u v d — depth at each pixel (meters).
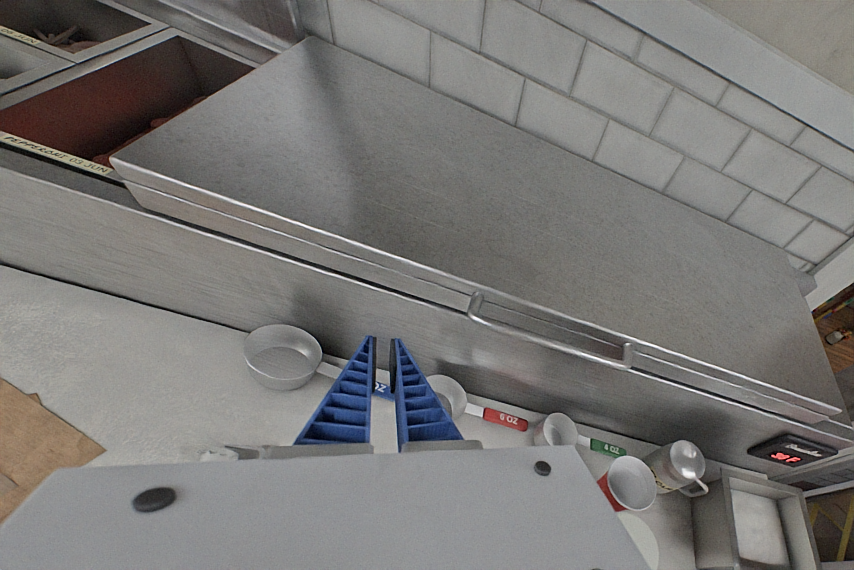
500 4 0.492
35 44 0.415
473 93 0.584
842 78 0.512
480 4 0.494
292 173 0.383
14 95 0.376
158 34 0.490
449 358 0.519
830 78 0.513
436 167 0.470
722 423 0.580
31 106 0.383
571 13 0.491
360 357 0.172
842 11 0.458
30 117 0.385
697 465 0.554
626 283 0.487
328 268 0.405
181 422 0.445
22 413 0.398
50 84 0.396
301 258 0.394
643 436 0.661
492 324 0.388
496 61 0.545
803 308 0.623
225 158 0.362
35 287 0.462
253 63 0.528
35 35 0.492
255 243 0.383
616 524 0.105
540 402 0.599
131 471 0.076
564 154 0.601
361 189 0.405
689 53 0.505
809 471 1.669
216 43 0.519
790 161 0.609
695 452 0.565
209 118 0.381
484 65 0.551
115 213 0.366
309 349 0.519
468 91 0.583
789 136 0.579
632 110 0.576
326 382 0.528
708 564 0.559
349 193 0.396
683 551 0.591
